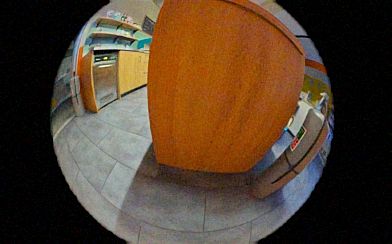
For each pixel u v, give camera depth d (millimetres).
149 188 333
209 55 200
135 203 224
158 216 202
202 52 197
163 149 410
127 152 487
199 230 153
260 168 511
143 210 206
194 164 455
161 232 112
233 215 221
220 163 435
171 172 458
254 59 182
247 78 217
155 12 1226
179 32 168
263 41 140
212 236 106
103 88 769
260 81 212
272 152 672
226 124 304
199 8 114
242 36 152
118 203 170
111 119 723
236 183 420
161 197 307
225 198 332
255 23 109
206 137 342
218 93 252
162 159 464
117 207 143
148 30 1583
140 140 616
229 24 137
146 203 249
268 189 244
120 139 559
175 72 232
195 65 218
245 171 496
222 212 251
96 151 363
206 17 134
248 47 167
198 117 300
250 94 240
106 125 626
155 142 390
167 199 305
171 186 379
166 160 464
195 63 215
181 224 183
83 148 293
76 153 200
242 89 236
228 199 324
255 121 286
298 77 151
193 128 325
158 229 126
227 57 196
